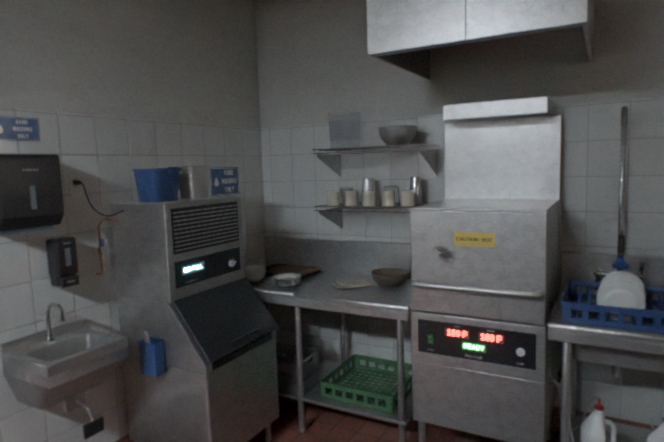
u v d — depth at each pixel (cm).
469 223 242.7
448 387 257.6
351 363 359.1
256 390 282.2
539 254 228.5
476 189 302.5
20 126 229.5
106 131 269.2
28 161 220.6
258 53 381.8
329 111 357.2
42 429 242.5
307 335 388.6
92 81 261.2
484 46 300.6
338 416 331.0
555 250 270.5
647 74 262.2
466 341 249.3
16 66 227.5
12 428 230.1
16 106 228.0
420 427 270.3
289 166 379.3
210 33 337.3
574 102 280.4
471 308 246.9
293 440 303.7
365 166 348.1
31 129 233.9
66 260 241.0
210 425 249.7
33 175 222.7
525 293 226.9
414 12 226.5
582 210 284.4
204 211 272.1
